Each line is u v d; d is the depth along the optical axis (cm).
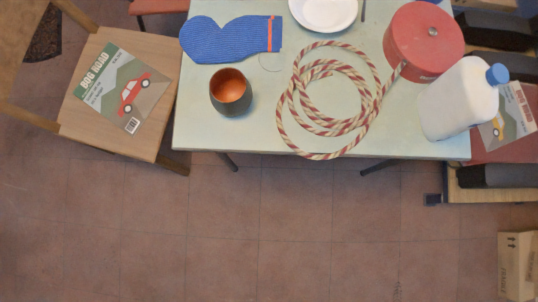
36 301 126.3
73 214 133.9
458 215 132.9
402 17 61.6
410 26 61.2
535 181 93.1
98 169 137.4
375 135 64.8
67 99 96.2
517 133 103.3
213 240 132.1
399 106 65.9
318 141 64.7
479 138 103.6
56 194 135.4
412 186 135.4
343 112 65.7
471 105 46.4
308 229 132.8
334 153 63.3
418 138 64.7
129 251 131.2
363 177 136.3
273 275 129.6
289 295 128.0
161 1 101.8
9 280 127.8
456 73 48.9
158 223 133.3
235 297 128.0
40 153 138.8
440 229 132.0
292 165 137.4
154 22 149.8
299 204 134.6
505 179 95.6
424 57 60.0
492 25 105.2
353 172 136.7
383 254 130.6
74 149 139.1
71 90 96.8
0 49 67.3
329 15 69.6
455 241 130.9
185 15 150.2
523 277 112.0
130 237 132.3
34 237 131.8
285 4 70.1
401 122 65.3
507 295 118.5
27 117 81.1
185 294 128.1
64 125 94.7
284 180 136.3
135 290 128.2
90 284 128.4
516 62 101.1
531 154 102.4
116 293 127.9
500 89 106.2
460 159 64.3
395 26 61.3
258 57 67.8
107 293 127.8
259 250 131.4
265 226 133.1
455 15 113.9
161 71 97.3
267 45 67.5
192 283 129.0
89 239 132.0
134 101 95.1
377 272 129.3
